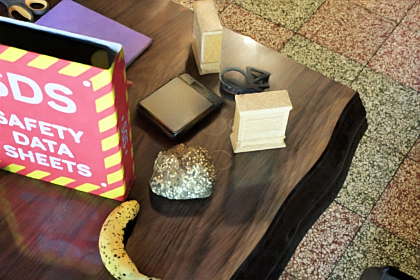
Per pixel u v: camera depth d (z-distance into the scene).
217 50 1.204
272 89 1.222
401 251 1.873
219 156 1.117
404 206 1.972
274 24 2.478
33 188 1.062
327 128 1.166
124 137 0.949
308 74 1.251
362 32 2.467
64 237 1.007
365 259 1.852
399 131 2.160
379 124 2.177
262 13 2.516
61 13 1.321
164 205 1.050
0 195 1.051
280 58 1.276
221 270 0.980
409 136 2.148
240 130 1.081
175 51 1.278
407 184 2.024
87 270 0.973
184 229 1.023
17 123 0.958
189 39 1.301
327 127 1.167
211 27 1.166
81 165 0.999
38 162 1.029
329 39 2.435
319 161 1.120
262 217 1.042
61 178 1.048
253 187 1.079
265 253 1.025
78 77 0.832
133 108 1.180
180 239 1.012
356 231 1.910
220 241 1.012
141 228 1.022
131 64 1.251
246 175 1.094
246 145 1.121
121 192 1.028
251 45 1.297
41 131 0.956
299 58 2.365
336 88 1.230
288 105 1.053
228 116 1.176
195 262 0.987
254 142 1.118
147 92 1.206
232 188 1.076
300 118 1.179
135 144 1.127
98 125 0.902
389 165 2.069
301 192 1.094
